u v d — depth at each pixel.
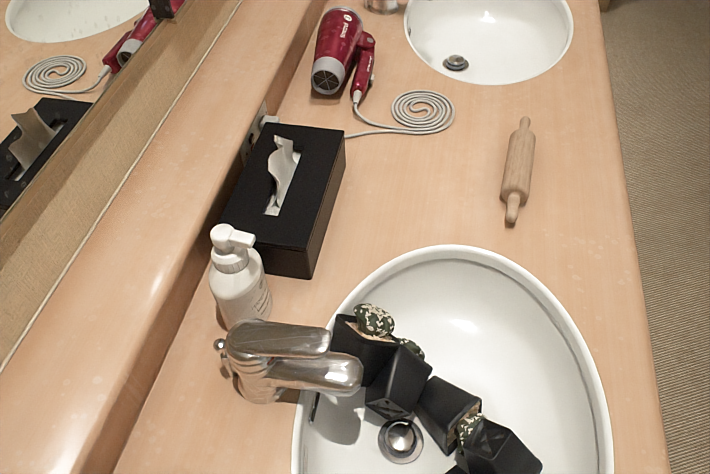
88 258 0.657
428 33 1.344
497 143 0.926
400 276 0.807
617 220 0.812
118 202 0.714
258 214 0.737
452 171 0.886
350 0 1.241
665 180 1.843
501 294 0.813
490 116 0.971
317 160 0.801
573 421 0.704
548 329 0.758
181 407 0.646
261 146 0.823
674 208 1.764
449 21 1.382
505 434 0.642
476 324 0.835
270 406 0.644
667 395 1.372
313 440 0.696
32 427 0.528
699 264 1.623
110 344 0.583
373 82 1.043
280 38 0.954
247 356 0.571
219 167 0.752
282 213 0.737
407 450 0.718
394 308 0.831
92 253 0.662
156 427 0.632
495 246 0.787
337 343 0.700
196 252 0.742
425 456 0.727
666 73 2.222
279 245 0.704
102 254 0.660
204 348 0.694
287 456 0.608
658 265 1.624
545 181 0.867
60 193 0.622
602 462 0.609
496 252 0.780
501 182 0.867
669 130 2.002
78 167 0.646
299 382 0.598
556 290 0.737
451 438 0.726
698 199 1.786
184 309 0.727
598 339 0.690
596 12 1.188
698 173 1.860
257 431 0.626
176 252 0.660
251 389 0.631
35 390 0.552
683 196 1.795
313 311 0.725
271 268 0.750
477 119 0.967
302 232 0.715
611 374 0.660
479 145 0.923
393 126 0.951
